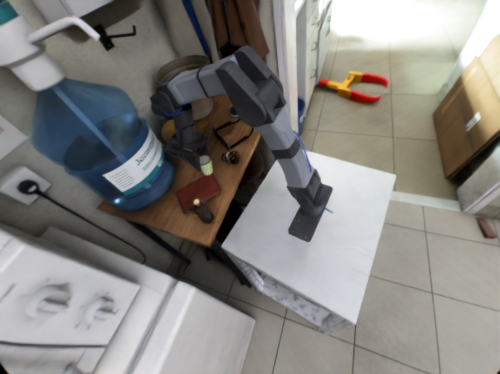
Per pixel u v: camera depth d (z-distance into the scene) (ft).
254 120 1.352
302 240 1.979
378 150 5.333
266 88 1.311
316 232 1.999
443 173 4.617
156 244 3.736
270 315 3.640
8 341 0.859
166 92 1.648
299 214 2.108
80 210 2.468
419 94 6.292
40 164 2.057
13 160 1.875
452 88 5.029
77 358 1.153
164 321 1.404
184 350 1.493
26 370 0.927
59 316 1.036
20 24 1.317
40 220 2.125
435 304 3.301
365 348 3.150
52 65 1.535
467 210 3.948
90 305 1.162
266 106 1.286
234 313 2.402
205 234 2.098
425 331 3.134
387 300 3.451
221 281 4.138
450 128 4.744
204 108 3.184
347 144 5.644
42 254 0.933
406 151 5.151
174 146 2.142
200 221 2.199
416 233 3.986
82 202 2.475
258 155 3.995
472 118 4.105
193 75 1.434
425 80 6.627
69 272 1.049
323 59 7.608
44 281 0.955
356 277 1.709
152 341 1.345
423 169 4.770
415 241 3.906
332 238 1.937
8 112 1.798
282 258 1.914
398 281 3.581
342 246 1.877
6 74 1.749
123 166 1.914
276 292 3.402
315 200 1.917
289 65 3.063
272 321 3.581
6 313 0.843
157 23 3.032
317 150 5.714
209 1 2.161
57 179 2.208
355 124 6.040
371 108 6.316
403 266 3.701
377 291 3.553
